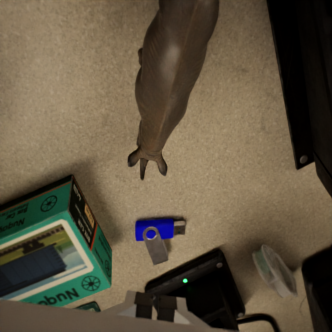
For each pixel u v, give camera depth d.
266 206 0.338
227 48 0.248
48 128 0.262
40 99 0.249
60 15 0.221
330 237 0.377
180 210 0.325
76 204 0.273
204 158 0.297
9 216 0.275
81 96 0.252
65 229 0.263
